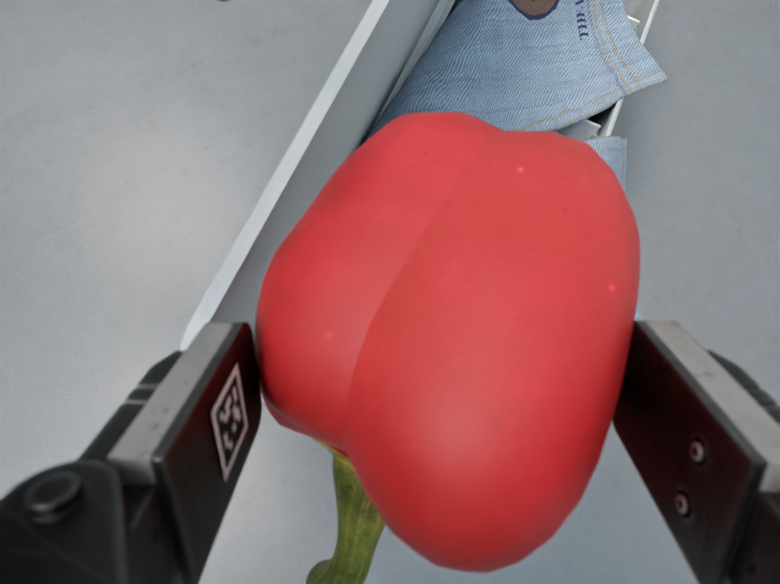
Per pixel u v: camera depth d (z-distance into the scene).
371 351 0.082
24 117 0.325
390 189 0.093
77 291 0.301
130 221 0.314
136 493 0.062
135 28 0.348
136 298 0.303
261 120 0.339
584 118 0.284
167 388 0.074
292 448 0.289
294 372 0.087
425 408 0.074
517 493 0.071
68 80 0.334
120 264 0.307
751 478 0.059
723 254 0.345
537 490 0.072
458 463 0.071
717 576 0.066
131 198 0.318
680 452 0.074
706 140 0.367
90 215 0.313
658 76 0.277
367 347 0.083
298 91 0.347
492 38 0.265
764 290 0.341
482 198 0.090
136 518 0.059
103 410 0.286
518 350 0.074
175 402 0.071
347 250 0.088
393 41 0.210
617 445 0.306
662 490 0.079
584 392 0.075
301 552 0.276
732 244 0.347
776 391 0.324
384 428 0.077
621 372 0.083
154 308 0.302
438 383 0.074
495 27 0.266
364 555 0.106
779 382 0.325
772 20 0.401
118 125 0.329
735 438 0.062
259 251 0.155
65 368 0.289
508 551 0.075
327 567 0.112
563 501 0.075
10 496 0.055
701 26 0.393
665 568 0.291
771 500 0.059
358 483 0.101
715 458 0.065
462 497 0.071
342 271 0.086
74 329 0.295
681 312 0.331
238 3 0.361
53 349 0.291
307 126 0.141
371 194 0.093
